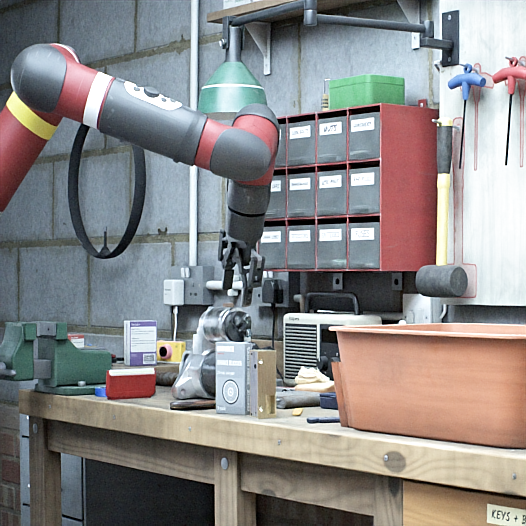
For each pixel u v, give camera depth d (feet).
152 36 12.629
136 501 11.002
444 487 6.980
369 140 9.872
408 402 7.292
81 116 8.338
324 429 7.693
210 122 8.404
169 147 8.366
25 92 8.303
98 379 9.982
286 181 10.255
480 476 6.687
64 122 13.833
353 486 7.554
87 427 9.667
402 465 7.095
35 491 10.181
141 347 11.199
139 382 9.545
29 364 9.627
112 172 13.129
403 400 7.319
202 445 8.615
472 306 9.606
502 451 6.729
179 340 12.267
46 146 14.111
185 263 12.201
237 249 9.086
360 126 9.632
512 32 9.155
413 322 9.856
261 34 11.272
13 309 14.640
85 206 13.504
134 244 12.828
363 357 7.520
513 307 9.323
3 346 9.710
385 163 9.513
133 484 10.986
